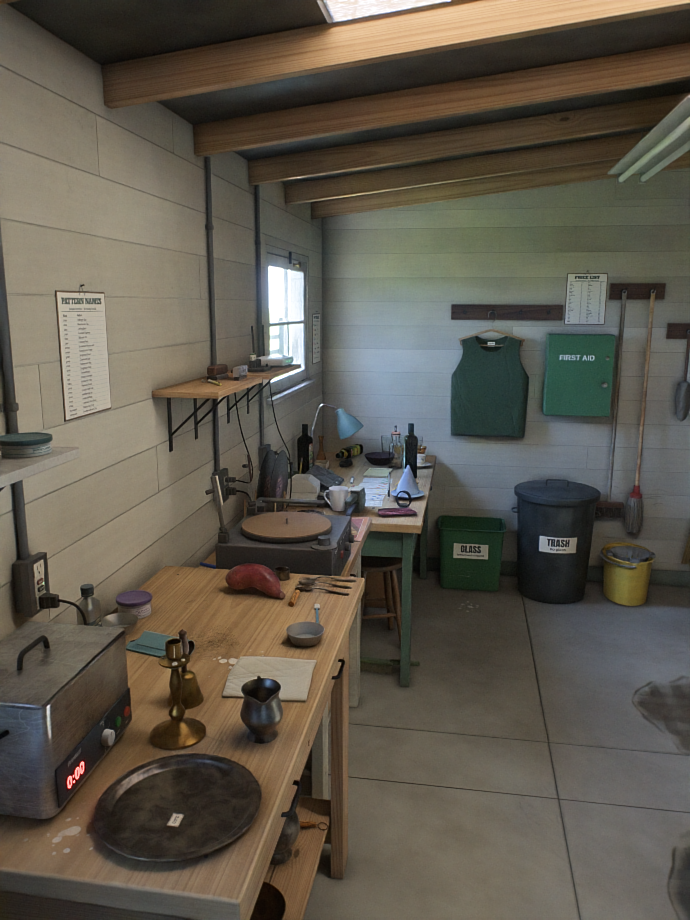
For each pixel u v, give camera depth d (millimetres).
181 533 2397
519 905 2111
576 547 4168
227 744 1320
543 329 4370
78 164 1692
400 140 2849
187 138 2327
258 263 3114
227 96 2127
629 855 2303
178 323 2309
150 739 1327
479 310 4392
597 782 2656
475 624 3971
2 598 1468
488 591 4430
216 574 2152
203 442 2569
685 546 4483
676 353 4275
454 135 2813
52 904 1094
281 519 2449
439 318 4456
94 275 1782
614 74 2144
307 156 2917
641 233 4180
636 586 4183
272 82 2049
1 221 1423
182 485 2391
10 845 1071
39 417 1574
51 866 1032
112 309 1879
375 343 4549
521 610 4155
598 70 2149
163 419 2221
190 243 2384
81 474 1756
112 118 1842
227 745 1317
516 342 4337
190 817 1125
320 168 2918
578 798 2570
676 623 3988
